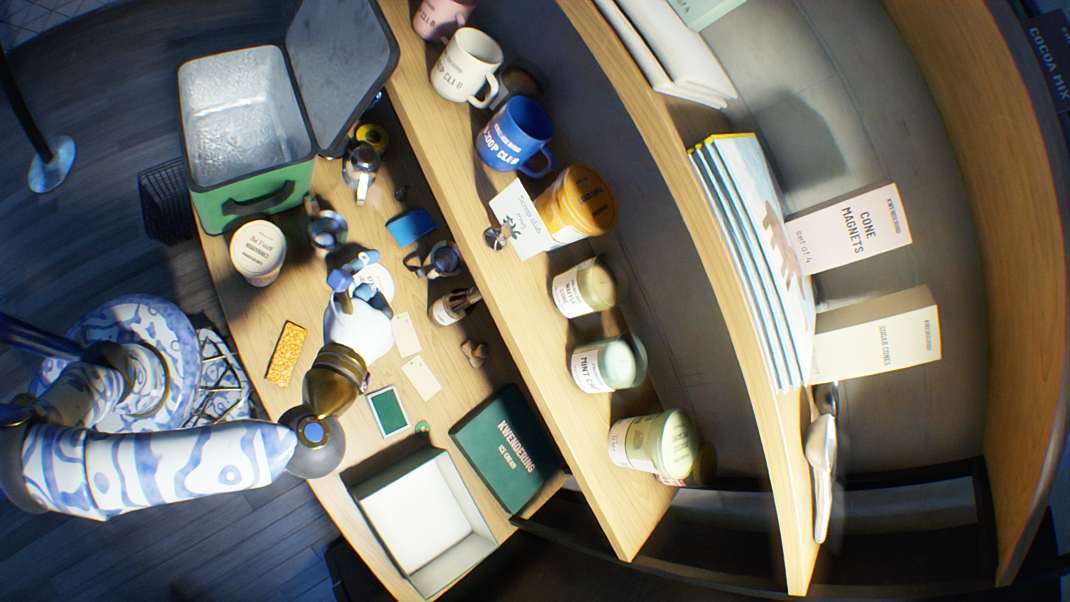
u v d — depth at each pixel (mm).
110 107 822
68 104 625
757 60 329
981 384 227
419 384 742
